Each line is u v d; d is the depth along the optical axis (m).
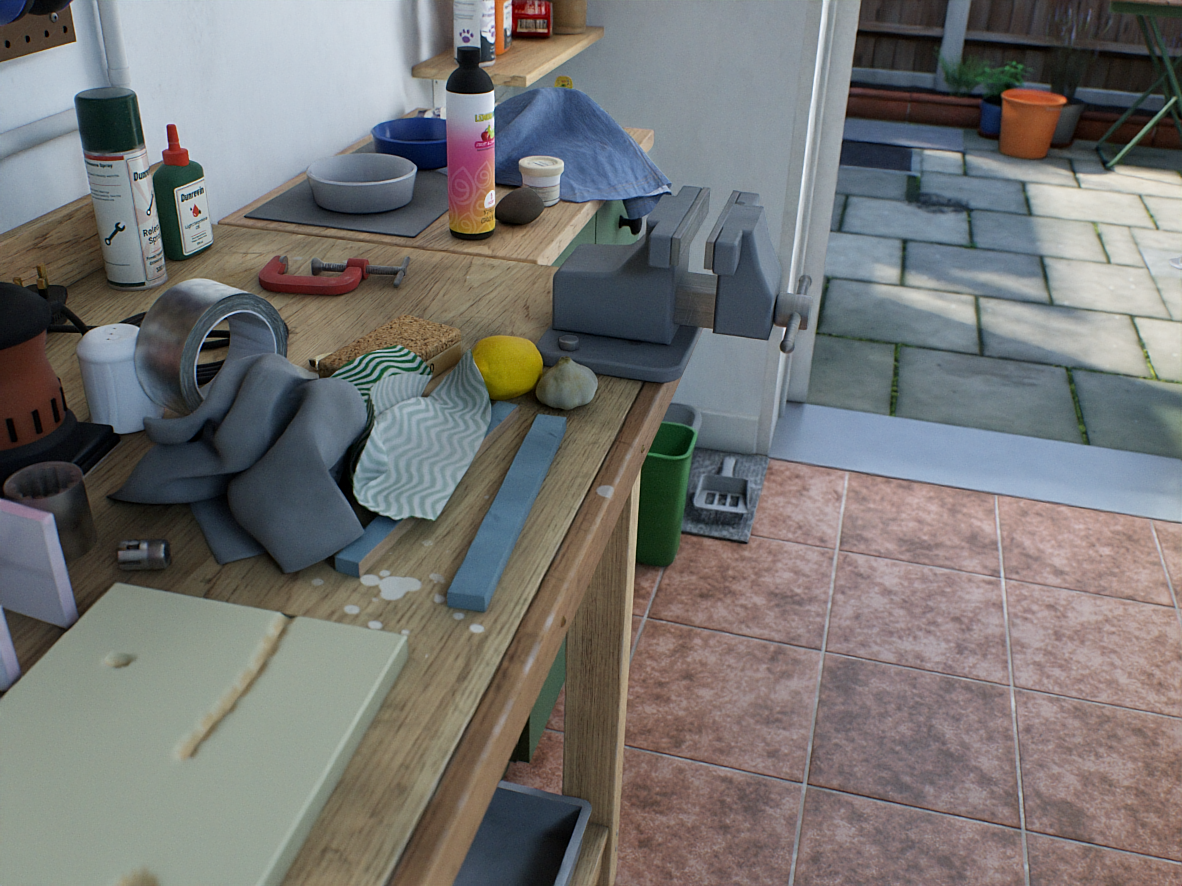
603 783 1.416
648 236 0.929
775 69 2.184
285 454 0.683
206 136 1.307
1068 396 2.911
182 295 0.816
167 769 0.531
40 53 1.029
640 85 2.267
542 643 0.653
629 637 1.336
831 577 2.190
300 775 0.531
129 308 1.045
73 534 0.696
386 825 0.530
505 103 1.560
